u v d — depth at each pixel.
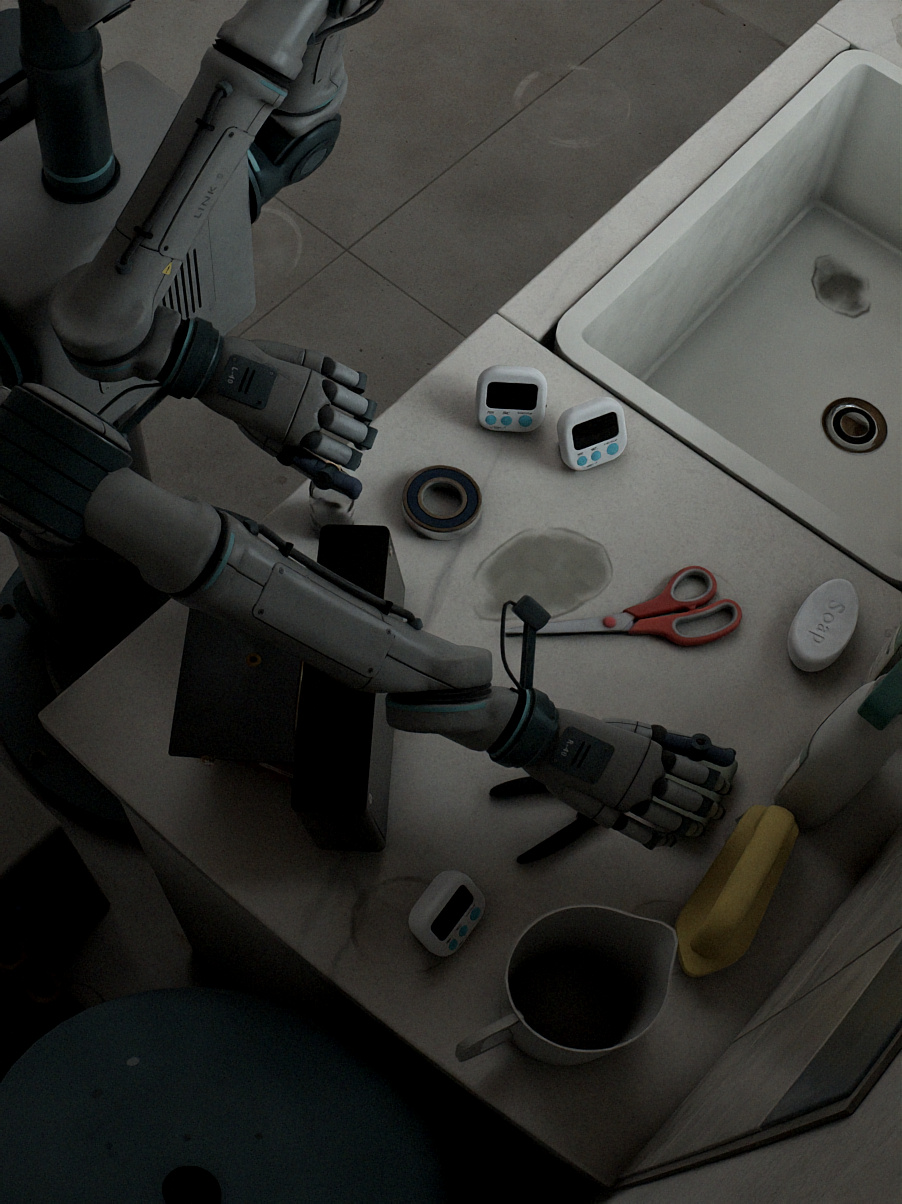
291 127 1.328
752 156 1.696
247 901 1.081
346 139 2.856
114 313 1.092
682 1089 1.005
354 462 1.159
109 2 1.009
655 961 0.978
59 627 1.947
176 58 2.956
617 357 1.656
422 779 1.174
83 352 1.086
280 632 0.982
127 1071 0.965
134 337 1.095
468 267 2.677
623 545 1.349
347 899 1.093
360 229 2.710
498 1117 1.136
